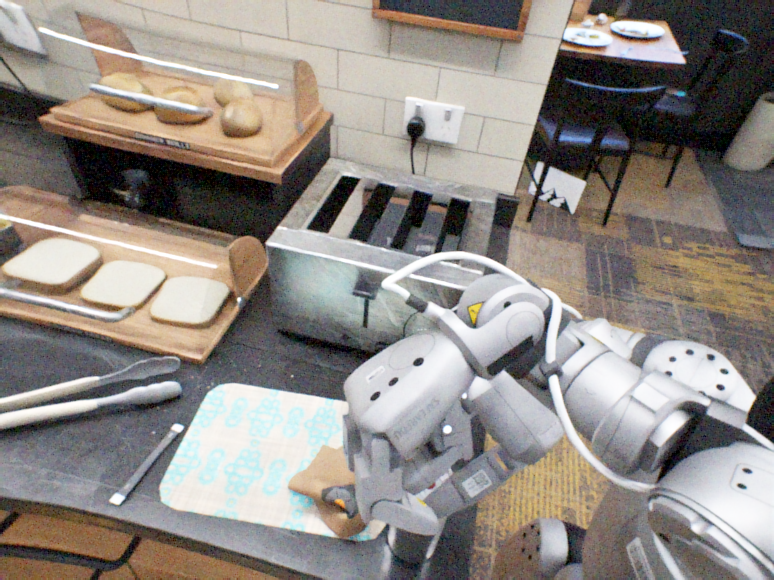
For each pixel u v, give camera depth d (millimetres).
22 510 610
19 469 615
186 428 666
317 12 914
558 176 2809
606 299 2322
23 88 1198
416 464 361
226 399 702
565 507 1563
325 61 968
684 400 289
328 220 801
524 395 422
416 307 340
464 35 878
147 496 597
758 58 3266
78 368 723
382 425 300
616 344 436
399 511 321
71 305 692
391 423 301
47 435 646
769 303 2395
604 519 569
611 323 2203
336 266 665
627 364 319
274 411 694
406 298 340
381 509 317
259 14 943
